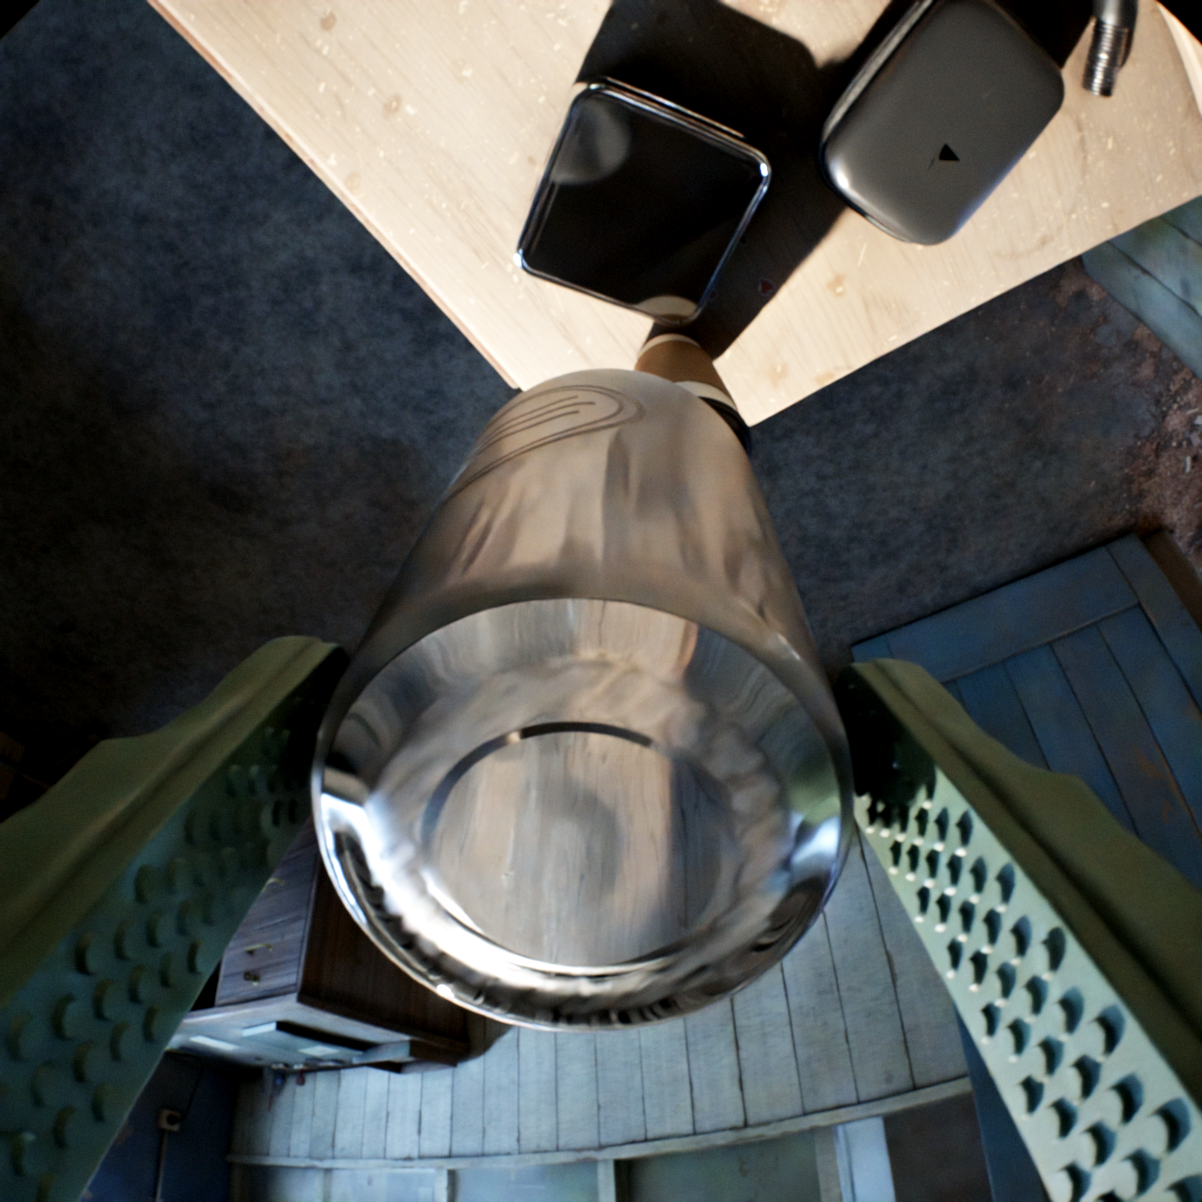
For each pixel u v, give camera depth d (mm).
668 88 338
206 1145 2408
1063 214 380
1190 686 1434
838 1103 1519
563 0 304
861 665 97
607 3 305
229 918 65
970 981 57
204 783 61
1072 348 1361
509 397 1427
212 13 287
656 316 398
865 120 313
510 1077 2040
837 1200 1394
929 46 283
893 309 431
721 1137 1605
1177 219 786
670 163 337
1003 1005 52
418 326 1308
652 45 322
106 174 1030
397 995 2063
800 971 1761
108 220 1090
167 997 52
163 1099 2368
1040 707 1626
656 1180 1724
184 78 940
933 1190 1357
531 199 355
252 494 1553
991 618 1813
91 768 60
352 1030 1954
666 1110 1735
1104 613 1649
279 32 301
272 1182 2484
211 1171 2363
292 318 1275
